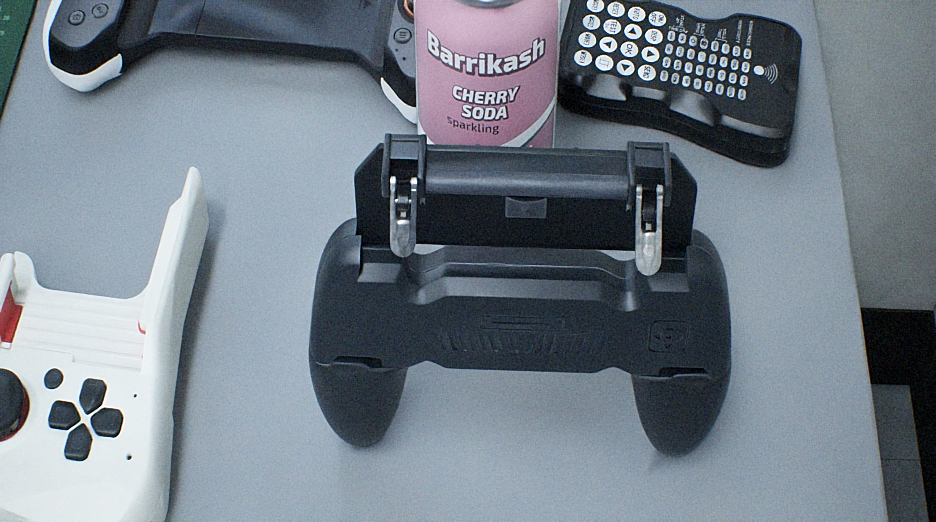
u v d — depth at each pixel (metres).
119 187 0.681
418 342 0.546
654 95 0.685
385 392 0.565
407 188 0.514
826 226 0.664
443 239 0.528
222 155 0.692
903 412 1.525
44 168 0.688
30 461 0.561
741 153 0.681
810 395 0.612
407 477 0.591
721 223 0.666
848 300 0.640
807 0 0.752
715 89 0.685
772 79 0.689
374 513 0.582
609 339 0.541
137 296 0.624
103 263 0.655
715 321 0.532
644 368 0.550
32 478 0.561
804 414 0.606
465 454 0.597
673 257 0.527
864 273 1.442
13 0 0.752
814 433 0.601
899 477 1.479
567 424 0.605
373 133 0.699
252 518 0.581
